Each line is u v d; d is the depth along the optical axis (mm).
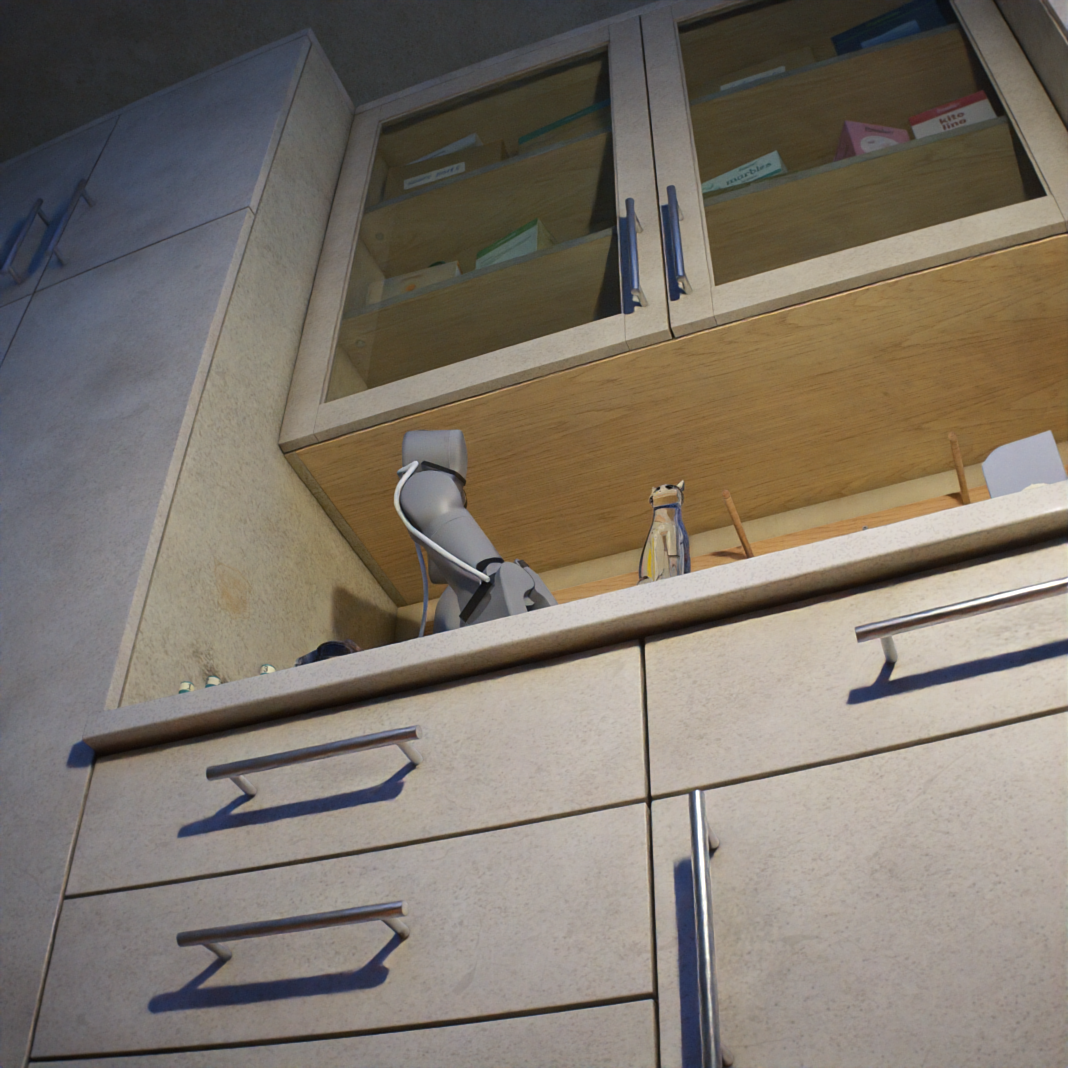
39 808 1185
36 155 2316
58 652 1323
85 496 1490
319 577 1754
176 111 2165
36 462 1585
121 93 2744
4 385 1756
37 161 2292
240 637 1519
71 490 1511
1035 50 1604
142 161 2077
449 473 1491
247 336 1714
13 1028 1026
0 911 1118
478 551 1428
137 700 1292
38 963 1062
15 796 1208
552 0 2600
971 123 1749
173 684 1362
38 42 2638
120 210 1981
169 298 1721
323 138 2130
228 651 1486
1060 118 1579
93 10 2588
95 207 2031
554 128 2201
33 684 1306
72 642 1325
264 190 1866
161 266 1793
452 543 1436
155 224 1893
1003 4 1735
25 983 1053
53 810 1176
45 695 1287
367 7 2608
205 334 1620
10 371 1776
